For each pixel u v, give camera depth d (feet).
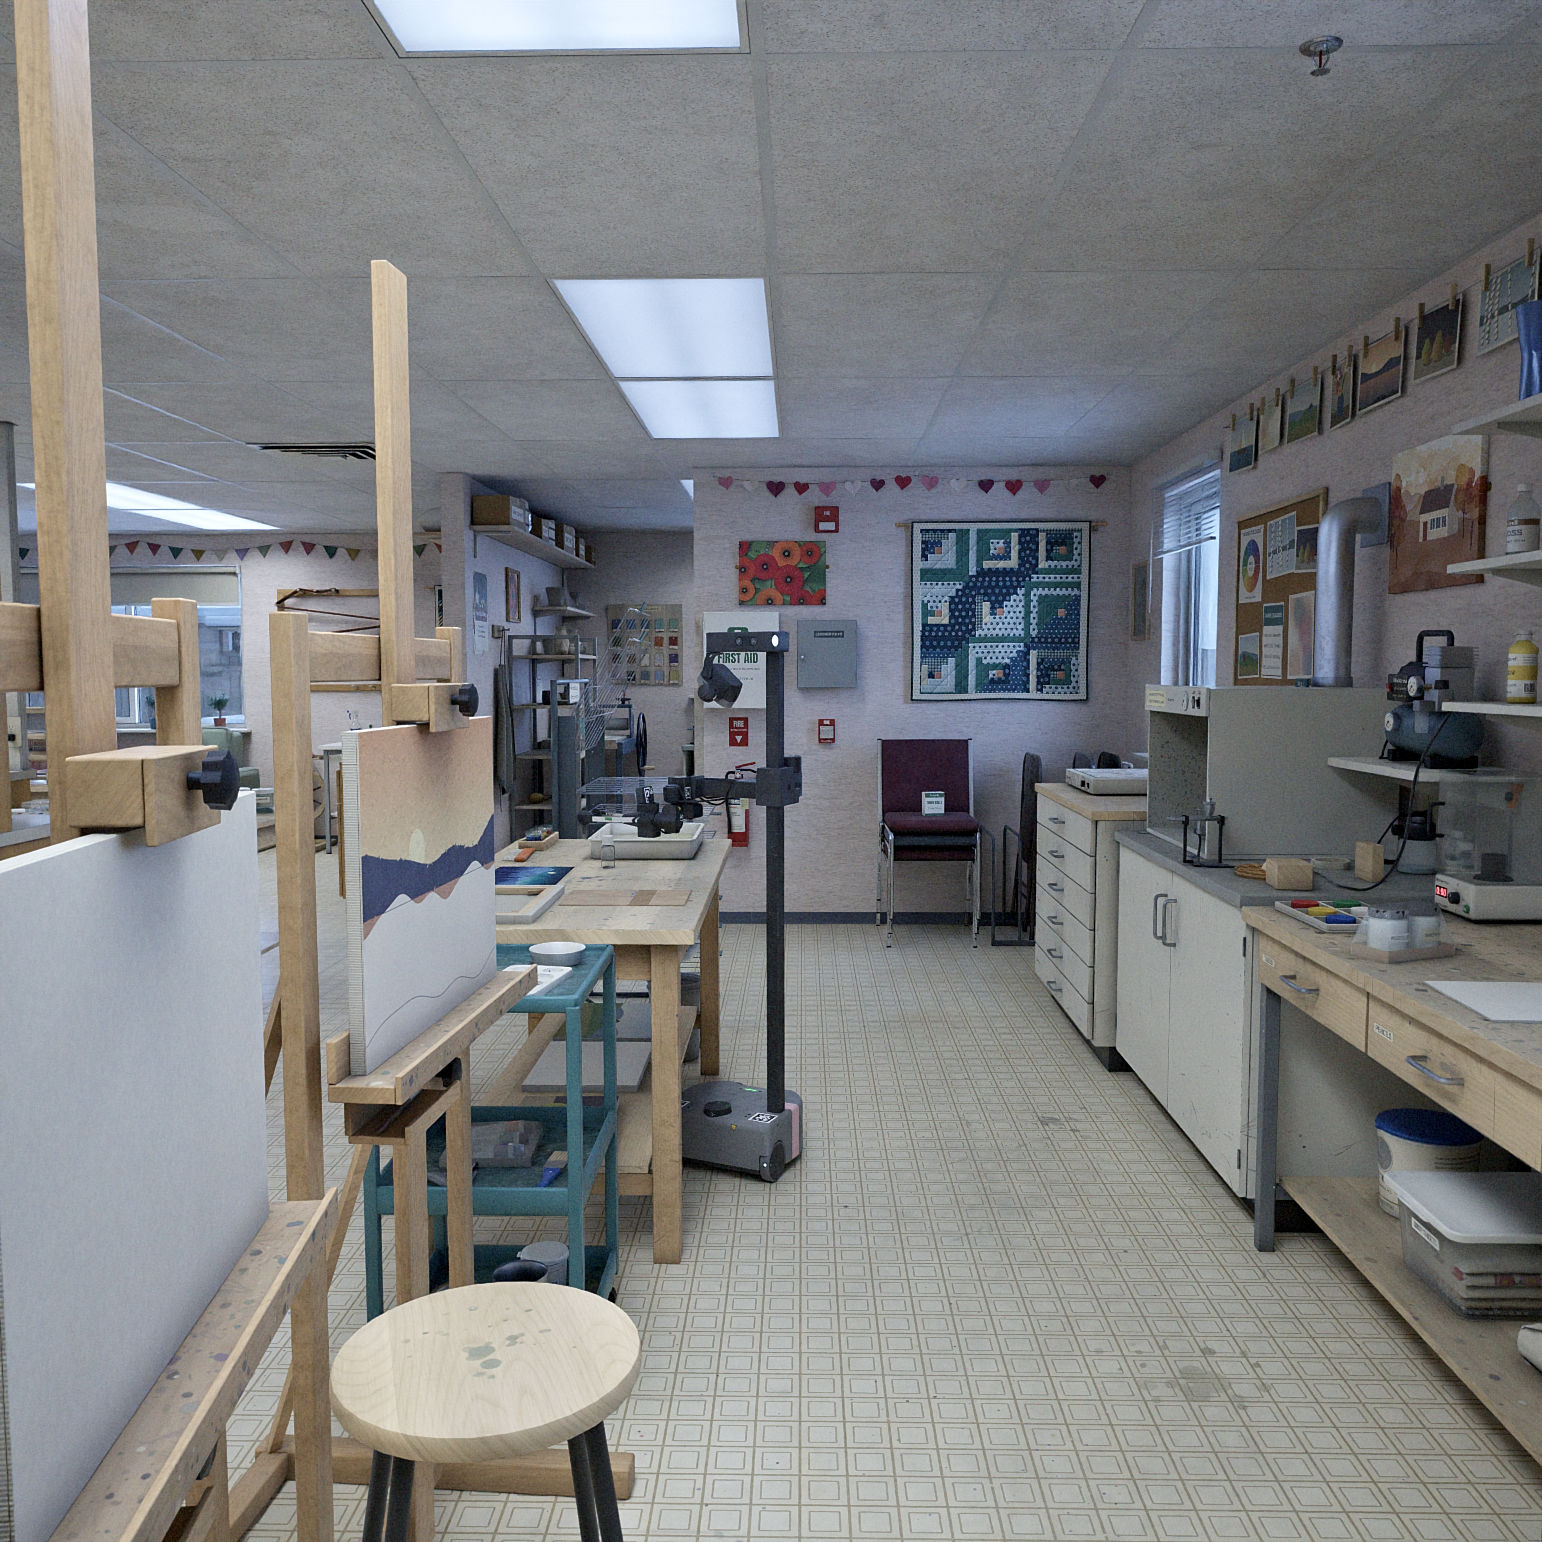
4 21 6.787
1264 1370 8.113
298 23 6.815
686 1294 9.115
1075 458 20.962
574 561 29.500
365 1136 5.114
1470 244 10.410
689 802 11.395
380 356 5.581
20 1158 2.464
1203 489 18.521
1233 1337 8.514
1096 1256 9.692
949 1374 8.075
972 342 13.485
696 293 11.762
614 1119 8.804
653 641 32.237
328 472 22.287
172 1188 3.255
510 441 19.276
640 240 10.272
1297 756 11.572
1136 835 13.356
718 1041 13.998
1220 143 8.395
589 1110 8.850
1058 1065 14.359
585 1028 13.004
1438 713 10.024
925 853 20.467
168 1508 2.705
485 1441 4.046
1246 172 8.886
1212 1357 8.268
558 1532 6.604
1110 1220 10.323
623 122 8.061
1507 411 8.669
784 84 7.546
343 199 9.357
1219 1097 10.471
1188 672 19.623
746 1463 7.174
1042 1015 16.431
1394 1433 7.443
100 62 7.239
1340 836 11.616
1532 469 9.764
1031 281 11.380
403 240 10.257
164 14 6.717
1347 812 11.599
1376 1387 7.919
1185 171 8.866
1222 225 9.951
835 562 21.899
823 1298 9.053
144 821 2.946
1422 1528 6.621
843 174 8.914
